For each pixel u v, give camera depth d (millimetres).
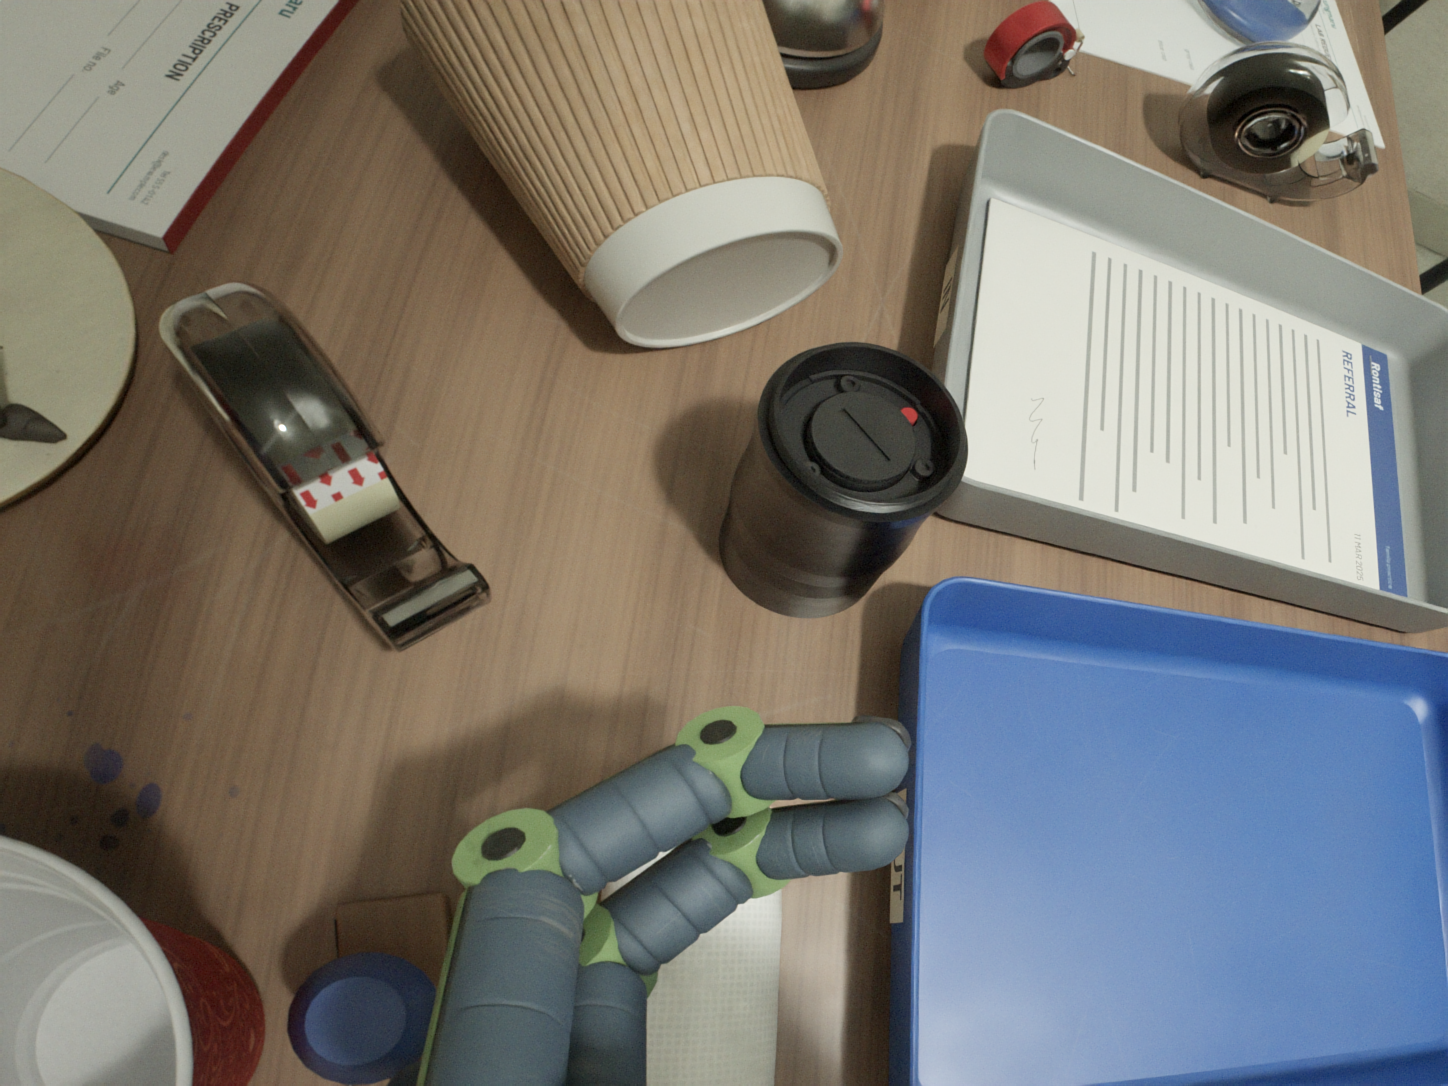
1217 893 350
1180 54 473
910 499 234
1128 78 450
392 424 253
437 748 240
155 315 226
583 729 261
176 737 209
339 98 264
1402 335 477
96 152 218
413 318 262
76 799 195
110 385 210
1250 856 362
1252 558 352
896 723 165
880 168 362
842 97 362
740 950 230
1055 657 342
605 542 276
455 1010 116
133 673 207
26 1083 172
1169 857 344
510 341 276
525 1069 113
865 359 244
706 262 256
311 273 250
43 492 204
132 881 197
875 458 240
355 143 264
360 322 254
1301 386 442
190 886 204
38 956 171
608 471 282
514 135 236
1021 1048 298
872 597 316
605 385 288
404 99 274
